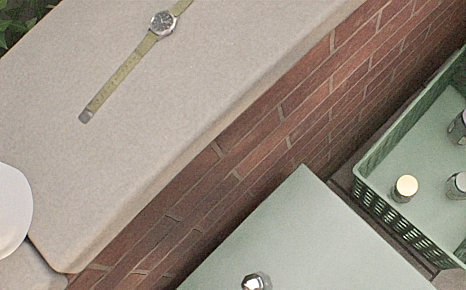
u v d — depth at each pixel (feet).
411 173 4.999
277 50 1.716
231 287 2.851
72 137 1.621
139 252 2.239
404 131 4.994
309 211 2.972
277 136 2.649
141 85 1.672
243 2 1.760
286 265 2.890
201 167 2.110
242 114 2.046
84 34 1.723
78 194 1.572
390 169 5.006
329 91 2.796
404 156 5.042
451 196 4.782
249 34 1.726
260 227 2.943
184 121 1.641
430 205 4.919
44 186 1.576
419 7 2.963
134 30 1.727
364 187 4.199
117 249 2.000
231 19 1.741
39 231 1.537
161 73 1.685
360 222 2.961
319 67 2.368
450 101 5.203
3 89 1.665
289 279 2.869
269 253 2.905
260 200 3.401
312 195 2.997
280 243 2.921
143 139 1.623
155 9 1.750
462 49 4.288
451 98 5.212
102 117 1.641
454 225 4.872
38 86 1.669
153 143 1.620
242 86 1.686
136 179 1.590
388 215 4.466
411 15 2.958
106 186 1.580
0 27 1.951
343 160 4.914
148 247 2.290
